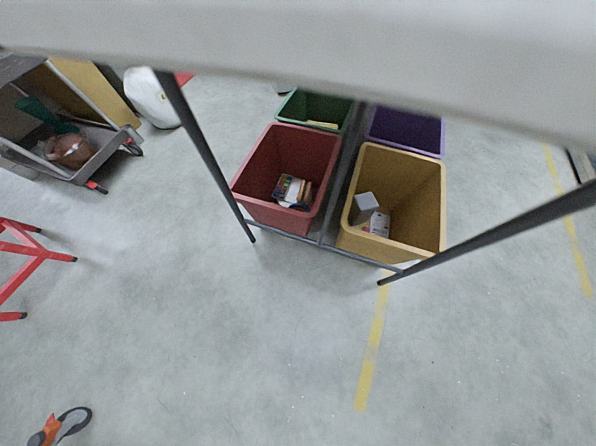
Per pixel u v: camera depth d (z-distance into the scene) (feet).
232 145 3.485
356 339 2.139
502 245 2.537
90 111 3.128
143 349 2.139
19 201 3.150
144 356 2.108
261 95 4.151
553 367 1.921
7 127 2.889
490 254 2.490
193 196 3.029
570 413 1.748
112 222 2.885
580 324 2.083
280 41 0.254
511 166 3.134
